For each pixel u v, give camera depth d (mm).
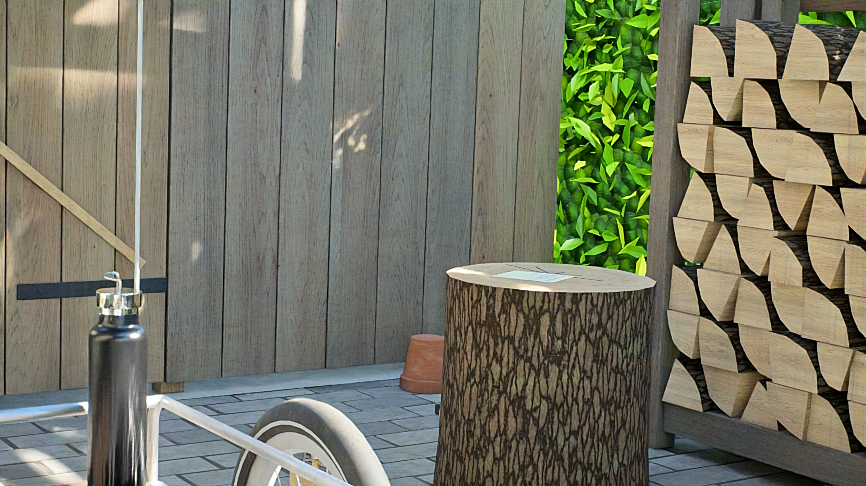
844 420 2822
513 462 2645
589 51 4493
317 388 3717
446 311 2794
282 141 3660
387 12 3787
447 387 2757
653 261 3203
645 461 2766
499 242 4073
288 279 3715
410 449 3148
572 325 2608
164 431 3222
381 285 3873
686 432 3164
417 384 3703
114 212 3436
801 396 2882
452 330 2738
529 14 4041
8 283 3314
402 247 3896
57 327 3390
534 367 2620
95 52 3366
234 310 3640
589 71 4450
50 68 3311
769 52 2928
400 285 3906
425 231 3936
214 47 3529
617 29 4384
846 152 2791
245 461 1865
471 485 2691
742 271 3025
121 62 3403
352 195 3791
